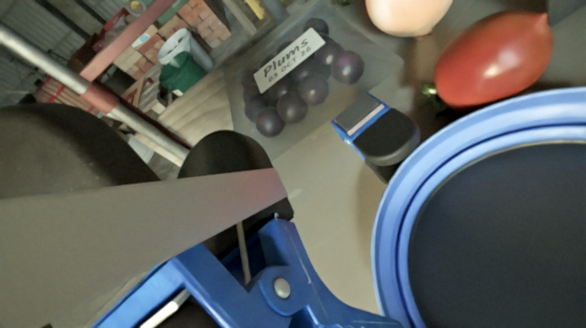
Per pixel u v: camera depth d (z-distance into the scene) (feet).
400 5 0.849
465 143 0.672
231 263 0.255
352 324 0.207
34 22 16.216
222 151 0.276
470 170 0.674
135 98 8.824
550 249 0.522
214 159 0.281
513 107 0.610
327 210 0.841
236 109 1.403
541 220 0.550
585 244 0.501
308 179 0.938
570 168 0.571
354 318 0.213
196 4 8.986
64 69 1.634
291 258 0.203
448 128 0.642
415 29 0.909
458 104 0.672
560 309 0.480
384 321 0.239
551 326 0.477
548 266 0.512
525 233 0.553
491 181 0.636
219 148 0.279
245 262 0.216
